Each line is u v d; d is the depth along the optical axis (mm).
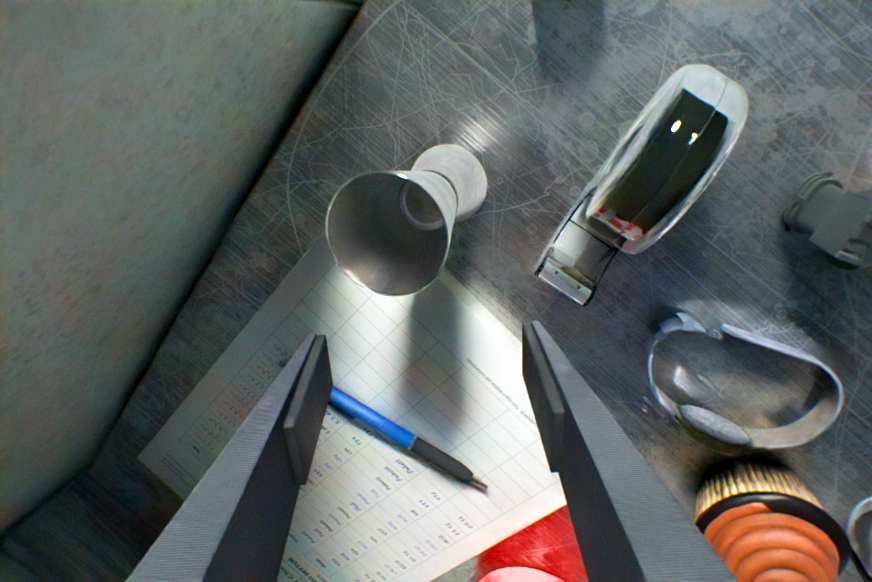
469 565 371
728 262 252
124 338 331
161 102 194
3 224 171
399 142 275
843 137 221
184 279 345
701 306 263
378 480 346
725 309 260
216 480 75
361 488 353
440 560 357
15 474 341
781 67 219
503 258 282
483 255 285
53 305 232
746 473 274
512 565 360
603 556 72
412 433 320
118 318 301
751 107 227
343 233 214
